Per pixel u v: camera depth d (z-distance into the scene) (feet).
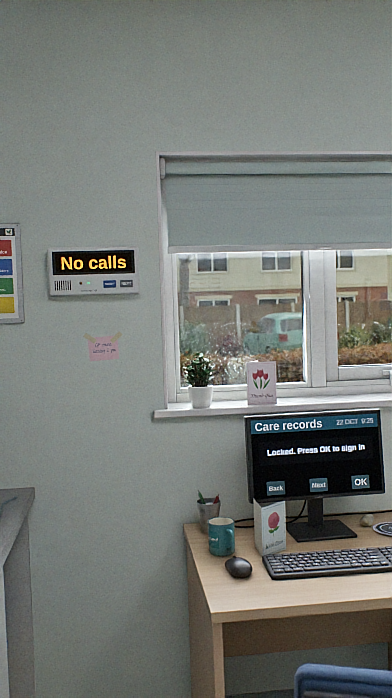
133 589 7.283
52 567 7.166
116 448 7.186
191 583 6.800
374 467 6.913
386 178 7.672
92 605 7.238
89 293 6.954
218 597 5.344
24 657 7.100
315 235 7.587
